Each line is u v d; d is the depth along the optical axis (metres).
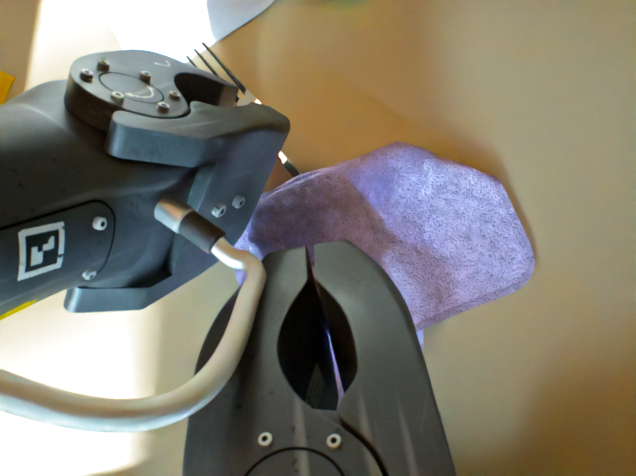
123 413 0.106
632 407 0.277
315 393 0.189
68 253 0.160
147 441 0.317
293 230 0.298
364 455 0.119
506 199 0.300
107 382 0.326
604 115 0.300
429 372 0.296
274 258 0.190
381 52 0.327
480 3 0.321
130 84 0.193
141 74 0.203
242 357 0.147
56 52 0.365
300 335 0.171
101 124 0.177
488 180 0.301
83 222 0.162
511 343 0.291
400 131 0.318
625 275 0.287
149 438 0.317
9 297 0.148
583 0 0.312
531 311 0.292
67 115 0.178
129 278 0.206
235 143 0.204
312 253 0.297
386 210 0.299
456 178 0.303
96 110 0.175
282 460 0.121
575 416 0.281
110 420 0.104
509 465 0.283
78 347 0.332
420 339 0.297
